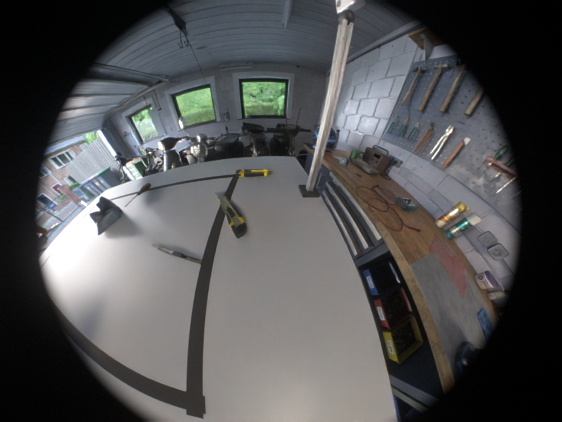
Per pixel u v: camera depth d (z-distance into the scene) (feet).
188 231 0.715
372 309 1.170
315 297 0.487
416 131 1.183
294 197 1.036
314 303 0.466
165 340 0.248
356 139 3.379
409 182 1.787
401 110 1.382
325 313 0.428
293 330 0.379
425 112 0.863
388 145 2.141
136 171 5.307
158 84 2.241
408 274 0.653
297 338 0.353
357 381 0.178
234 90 4.196
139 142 4.690
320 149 0.725
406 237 0.899
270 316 0.422
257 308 0.444
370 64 1.392
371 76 1.619
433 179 1.182
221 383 0.185
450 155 0.695
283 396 0.169
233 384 0.191
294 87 4.385
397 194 1.633
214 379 0.191
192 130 5.598
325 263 0.617
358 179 1.797
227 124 5.887
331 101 0.451
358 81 2.156
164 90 2.931
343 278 0.549
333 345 0.317
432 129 0.854
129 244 0.547
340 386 0.178
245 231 0.713
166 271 0.491
